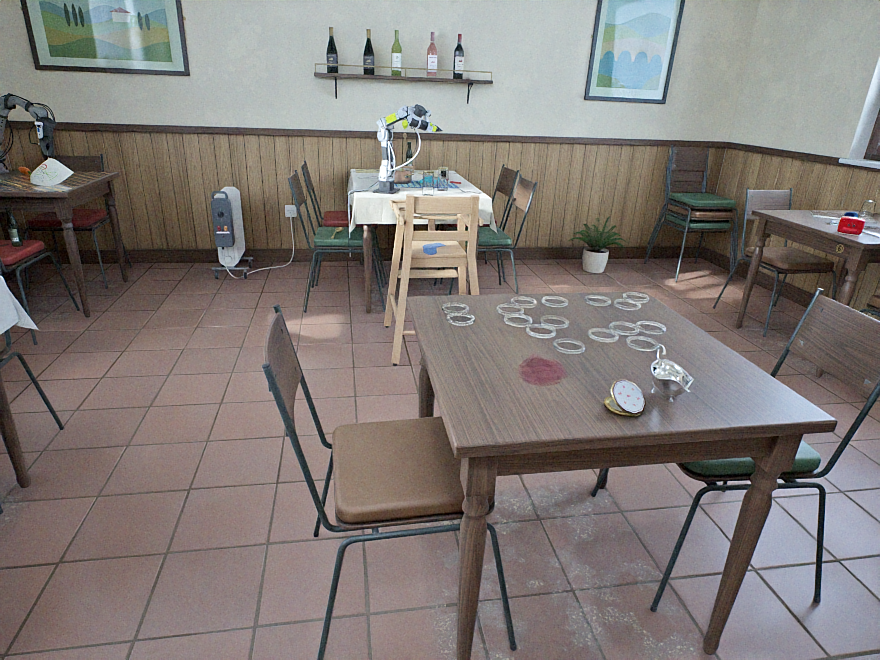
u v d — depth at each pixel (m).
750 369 1.345
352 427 1.568
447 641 1.481
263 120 4.145
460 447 1.011
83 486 1.982
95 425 2.332
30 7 3.643
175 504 1.918
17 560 1.671
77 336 3.119
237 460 2.152
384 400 2.609
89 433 2.278
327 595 1.600
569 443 1.049
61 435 2.258
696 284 4.454
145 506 1.903
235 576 1.648
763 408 1.175
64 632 1.462
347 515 1.271
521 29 4.192
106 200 3.745
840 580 1.724
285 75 4.052
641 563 1.755
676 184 4.730
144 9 3.749
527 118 4.455
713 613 1.431
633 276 4.583
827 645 1.514
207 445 2.233
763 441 1.196
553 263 4.846
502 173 4.359
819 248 2.963
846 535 1.907
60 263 4.180
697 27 4.397
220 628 1.490
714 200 4.352
